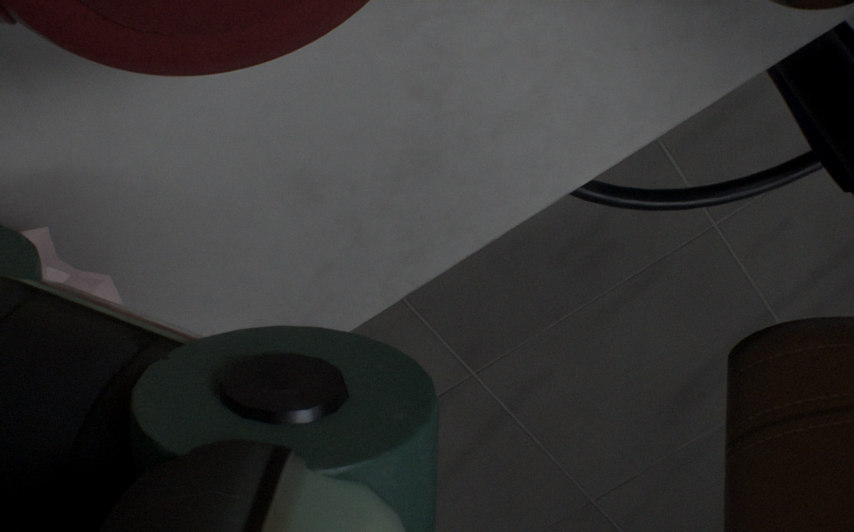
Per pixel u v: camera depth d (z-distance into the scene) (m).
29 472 0.077
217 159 0.377
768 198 1.773
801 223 1.812
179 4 0.269
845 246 1.855
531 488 1.990
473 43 0.374
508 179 0.403
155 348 0.079
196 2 0.269
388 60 0.371
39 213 0.374
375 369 0.077
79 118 0.360
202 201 0.383
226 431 0.072
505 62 0.380
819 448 0.643
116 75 0.355
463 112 0.386
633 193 0.922
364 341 0.080
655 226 1.756
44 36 0.273
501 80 0.383
